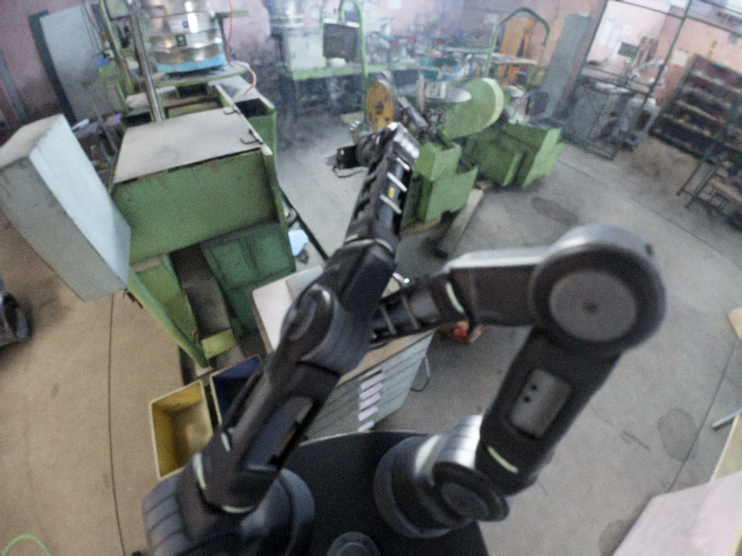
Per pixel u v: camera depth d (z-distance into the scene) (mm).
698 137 4476
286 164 3394
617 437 1333
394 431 539
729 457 1002
